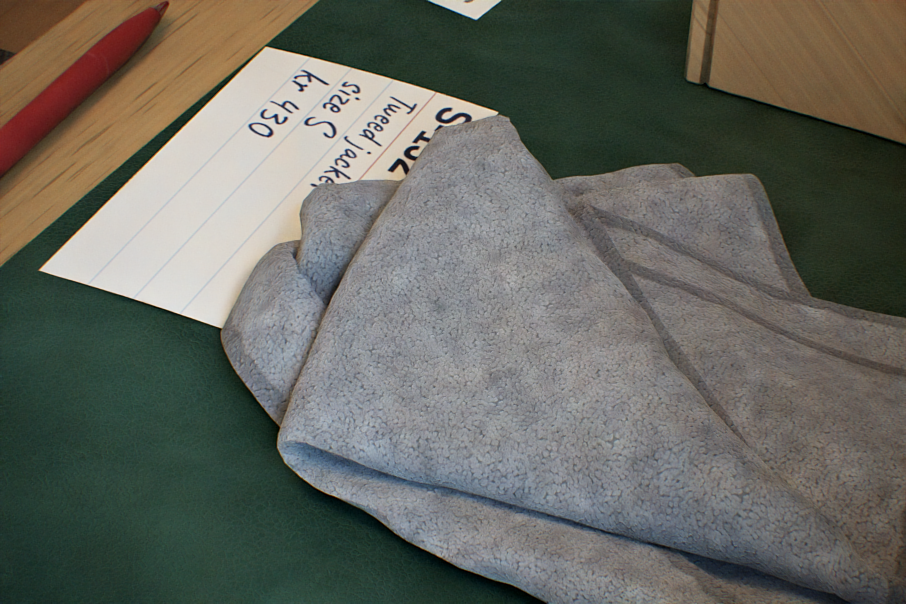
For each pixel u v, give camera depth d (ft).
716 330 1.935
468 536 1.767
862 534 1.788
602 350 1.821
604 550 1.748
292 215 2.128
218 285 2.041
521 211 1.929
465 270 1.891
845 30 2.238
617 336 1.834
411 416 1.803
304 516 1.822
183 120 2.247
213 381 1.944
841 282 2.099
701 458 1.746
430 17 2.421
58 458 1.858
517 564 1.737
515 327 1.850
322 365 1.842
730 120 2.298
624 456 1.759
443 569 1.784
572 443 1.772
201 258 2.070
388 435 1.799
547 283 1.879
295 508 1.829
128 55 2.307
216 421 1.905
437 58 2.358
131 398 1.921
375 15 2.418
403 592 1.762
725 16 2.286
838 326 2.029
